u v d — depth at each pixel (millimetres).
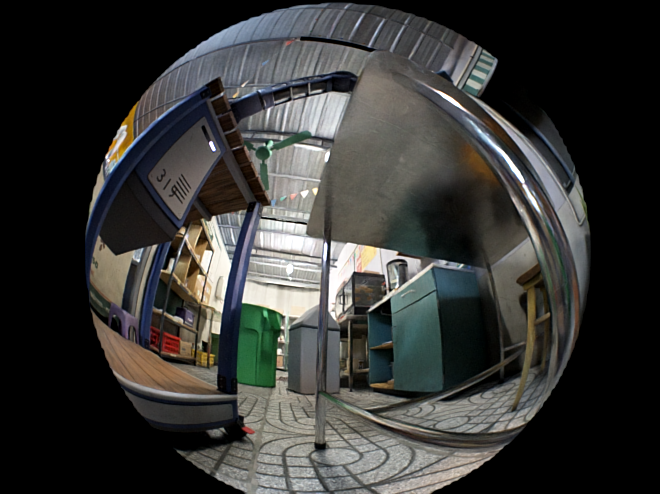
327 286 598
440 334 905
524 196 66
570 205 342
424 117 337
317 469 220
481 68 662
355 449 345
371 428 532
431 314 1016
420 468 168
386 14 542
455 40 625
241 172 586
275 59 1344
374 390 1519
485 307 1060
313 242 4708
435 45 941
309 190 3396
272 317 1834
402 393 1135
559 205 459
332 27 926
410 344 1140
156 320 1263
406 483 116
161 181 243
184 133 274
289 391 1456
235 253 579
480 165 420
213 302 3239
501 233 683
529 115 779
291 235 4369
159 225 260
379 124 370
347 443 395
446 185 509
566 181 573
